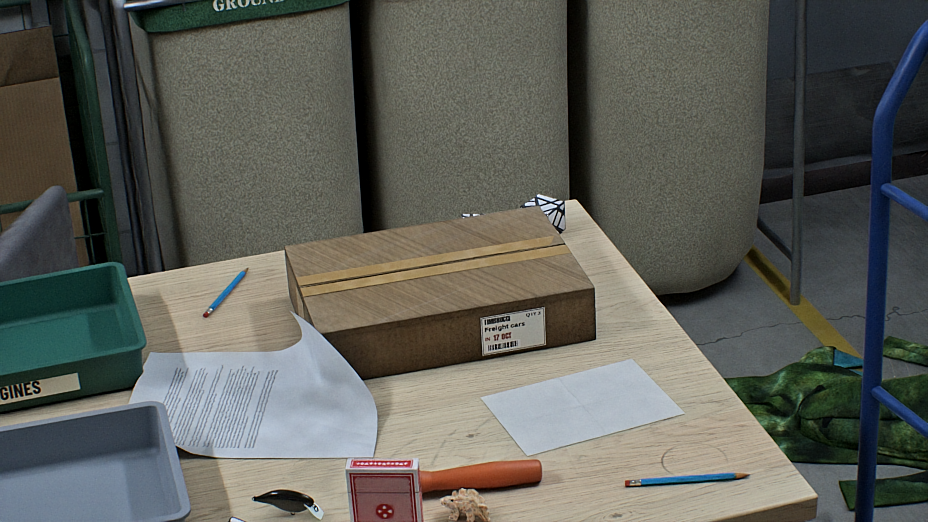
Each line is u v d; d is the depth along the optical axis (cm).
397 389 200.4
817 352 364.2
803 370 357.0
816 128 440.7
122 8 321.4
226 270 227.6
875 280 230.0
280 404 198.8
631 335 208.0
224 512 181.3
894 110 219.7
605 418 192.8
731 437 188.3
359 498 171.8
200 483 186.1
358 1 349.8
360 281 208.4
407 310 201.9
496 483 181.6
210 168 341.6
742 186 376.1
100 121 326.3
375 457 188.8
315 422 195.2
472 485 181.5
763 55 365.6
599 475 183.6
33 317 217.8
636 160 366.3
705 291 396.5
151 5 322.8
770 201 434.5
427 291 205.5
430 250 214.4
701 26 356.7
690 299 393.8
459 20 342.2
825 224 421.6
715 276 386.3
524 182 360.8
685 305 391.6
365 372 202.0
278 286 223.1
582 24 358.7
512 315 203.3
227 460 189.7
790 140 440.1
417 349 202.3
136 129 331.7
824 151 444.1
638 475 183.2
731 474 181.3
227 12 328.2
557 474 184.2
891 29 435.0
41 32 362.9
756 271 403.2
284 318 215.9
